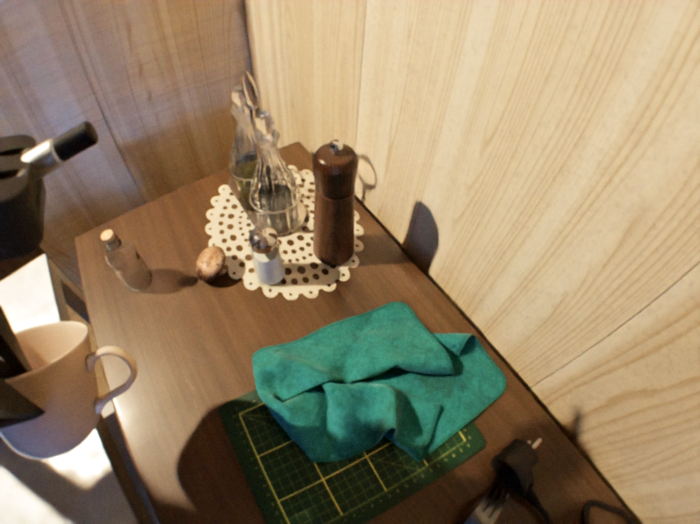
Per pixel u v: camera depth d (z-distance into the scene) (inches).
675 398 9.24
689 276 7.78
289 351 15.63
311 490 12.55
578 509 12.00
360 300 17.77
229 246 19.32
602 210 9.63
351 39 16.02
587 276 11.11
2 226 3.41
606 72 7.59
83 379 8.28
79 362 8.16
